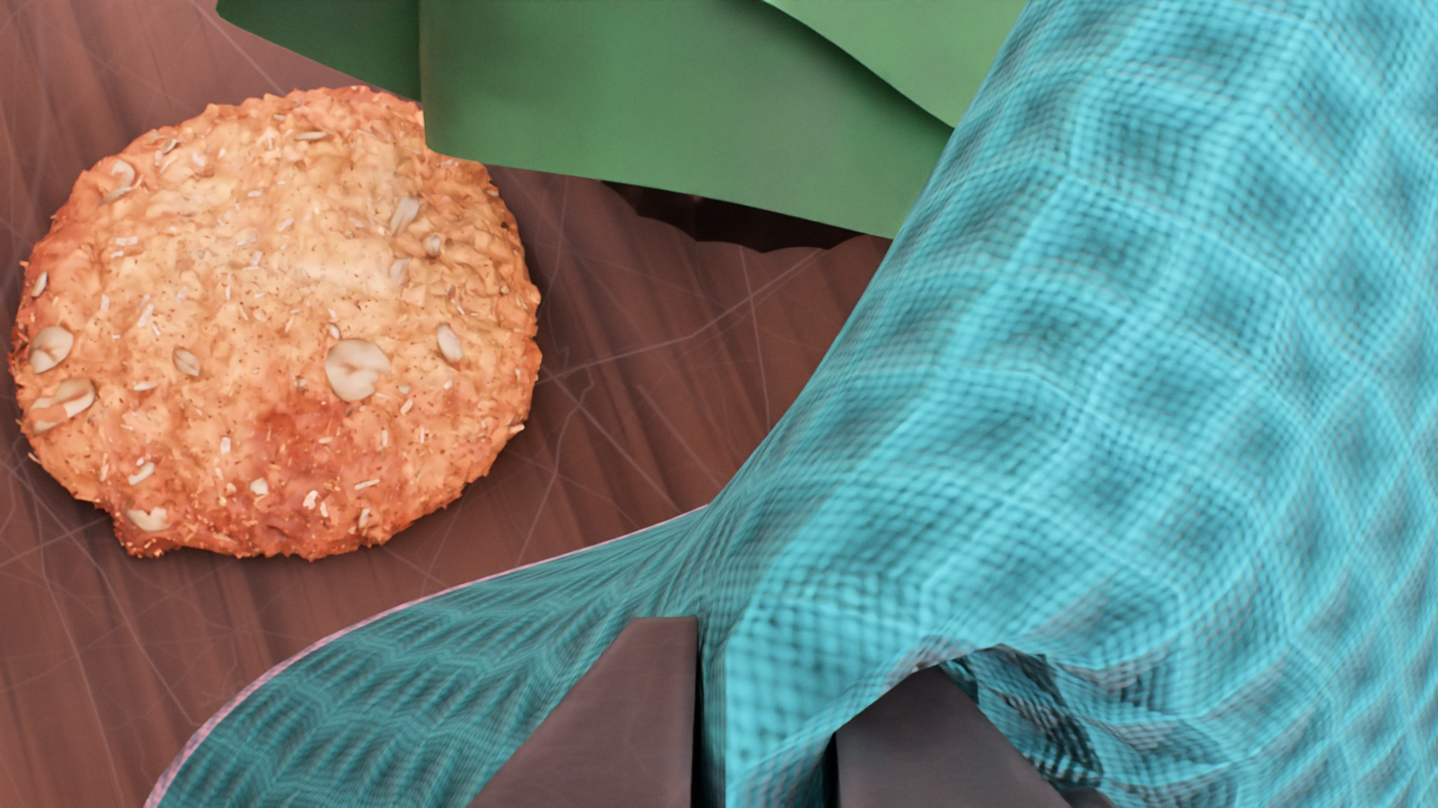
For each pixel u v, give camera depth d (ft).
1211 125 0.307
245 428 1.001
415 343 1.017
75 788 0.985
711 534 0.333
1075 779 0.327
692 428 1.050
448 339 1.020
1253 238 0.302
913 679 0.287
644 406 1.055
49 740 0.994
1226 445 0.295
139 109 1.122
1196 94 0.308
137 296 1.026
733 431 1.049
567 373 1.062
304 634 1.012
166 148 1.065
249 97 1.124
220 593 1.020
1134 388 0.288
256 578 1.023
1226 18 0.314
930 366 0.289
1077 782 0.328
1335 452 0.309
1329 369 0.308
